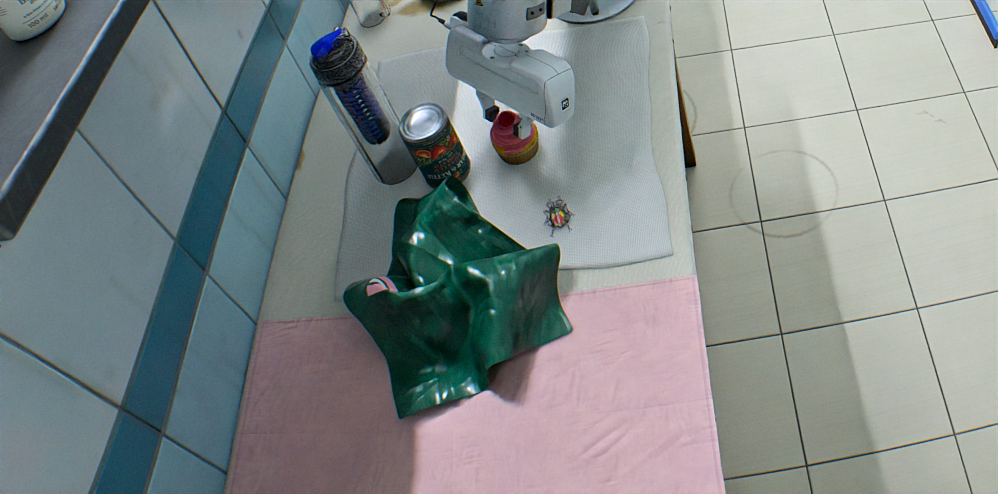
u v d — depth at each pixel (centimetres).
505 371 81.4
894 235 187.1
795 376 161.5
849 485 143.7
